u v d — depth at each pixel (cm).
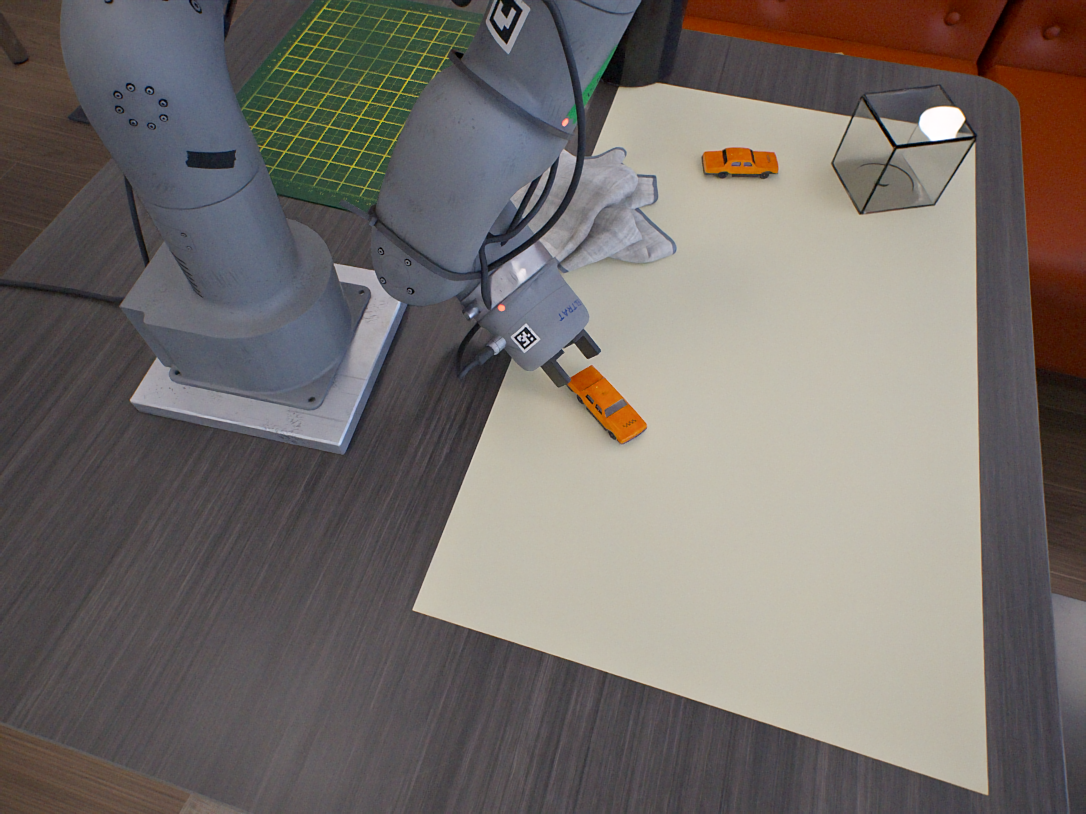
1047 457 141.3
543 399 59.3
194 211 44.1
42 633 49.6
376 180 73.0
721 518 53.7
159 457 56.7
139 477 55.8
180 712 46.9
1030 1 127.2
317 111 78.8
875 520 53.6
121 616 50.2
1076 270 107.5
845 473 55.7
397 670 48.2
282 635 49.4
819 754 45.5
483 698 47.2
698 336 62.7
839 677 47.8
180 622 49.9
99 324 63.7
